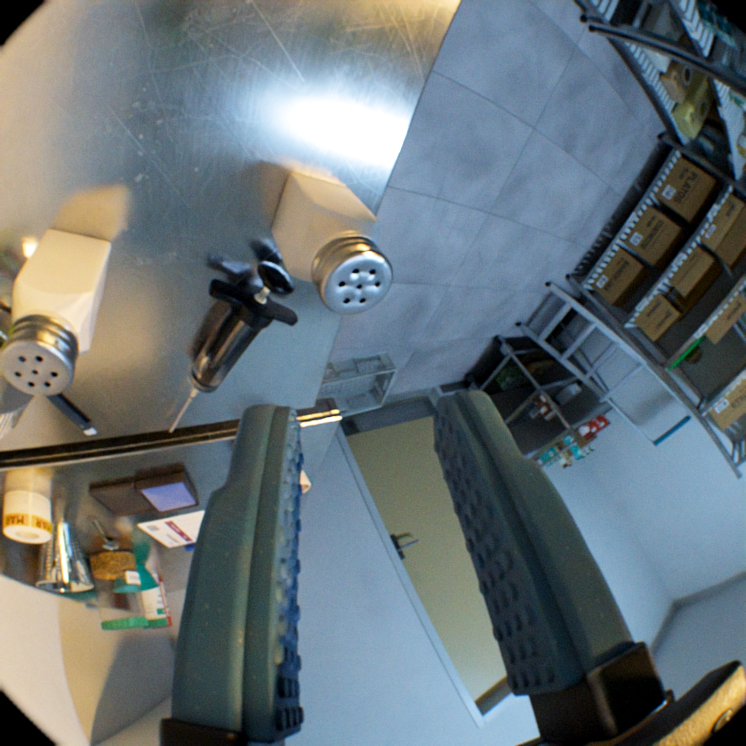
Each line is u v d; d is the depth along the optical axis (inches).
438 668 47.98
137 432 11.63
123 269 6.88
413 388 98.00
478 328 86.98
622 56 34.00
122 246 6.45
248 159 6.45
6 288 5.12
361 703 40.22
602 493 94.88
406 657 48.42
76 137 4.05
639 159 57.84
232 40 4.22
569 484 93.03
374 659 46.84
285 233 7.10
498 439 2.21
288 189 7.06
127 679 18.06
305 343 12.24
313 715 36.59
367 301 6.57
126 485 13.74
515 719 41.30
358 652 47.10
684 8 8.84
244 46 4.43
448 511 78.90
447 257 60.72
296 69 5.26
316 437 18.73
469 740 37.26
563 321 107.48
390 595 56.59
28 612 9.69
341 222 6.09
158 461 13.79
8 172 3.44
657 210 66.17
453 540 73.54
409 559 67.12
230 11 3.69
